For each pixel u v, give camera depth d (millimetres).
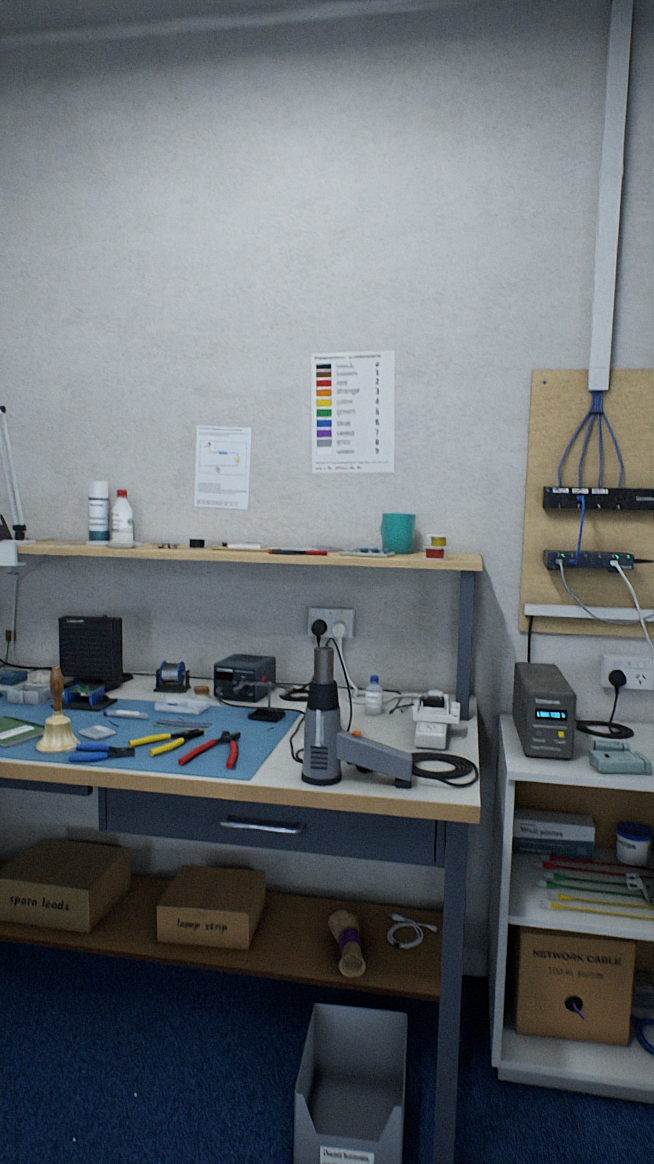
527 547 1831
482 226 1775
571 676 1860
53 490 2057
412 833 1292
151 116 1888
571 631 1836
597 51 1688
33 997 1870
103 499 1954
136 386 1978
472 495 1853
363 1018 1606
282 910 1910
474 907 1976
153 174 1904
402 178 1795
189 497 1987
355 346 1862
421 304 1821
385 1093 1590
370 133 1797
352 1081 1620
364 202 1818
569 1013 1642
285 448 1925
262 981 1948
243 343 1913
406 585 1909
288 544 1953
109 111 1906
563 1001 1640
